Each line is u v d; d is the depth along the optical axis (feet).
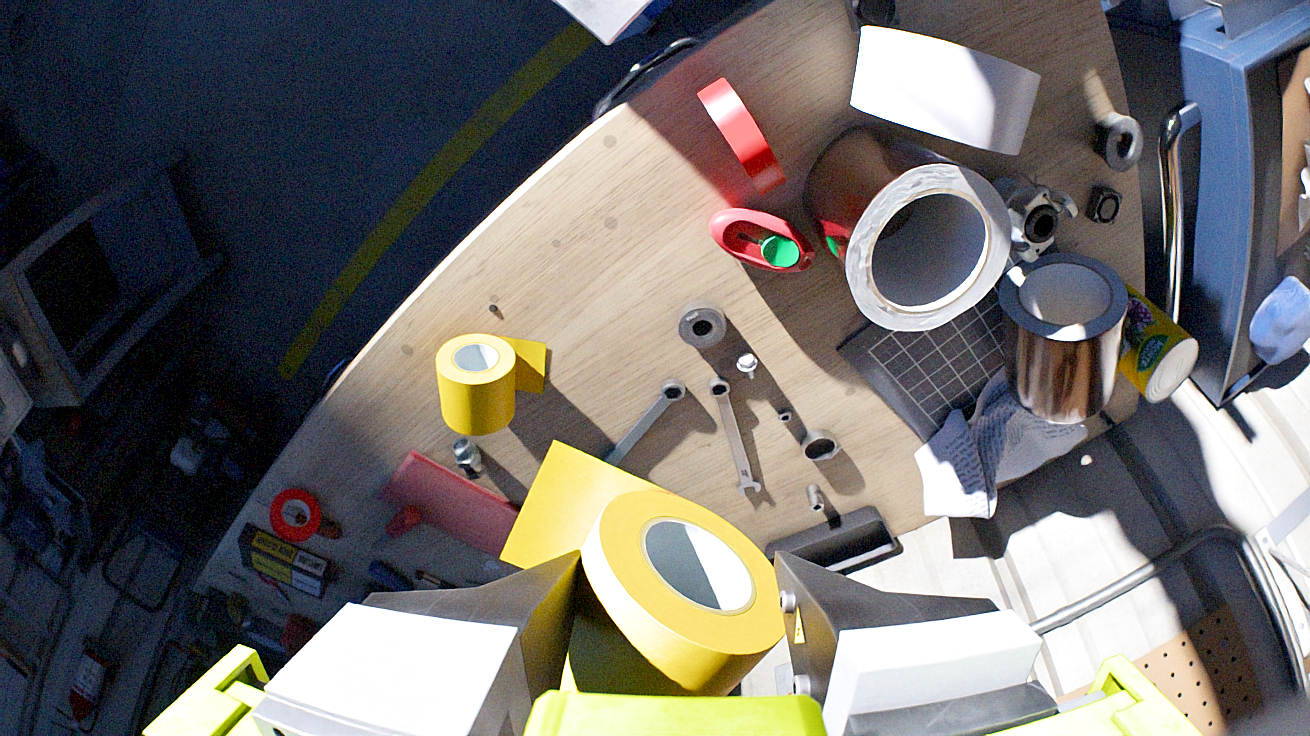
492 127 3.535
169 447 4.985
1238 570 0.930
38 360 1.983
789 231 1.078
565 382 1.477
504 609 0.295
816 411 1.556
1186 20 0.642
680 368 1.440
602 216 1.128
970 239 0.864
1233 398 1.223
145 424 4.749
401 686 0.207
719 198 1.096
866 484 1.825
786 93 0.926
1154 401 1.066
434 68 3.169
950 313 0.913
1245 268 0.828
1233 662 0.746
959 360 1.392
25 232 2.811
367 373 1.451
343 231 4.069
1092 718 0.177
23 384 1.834
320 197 3.815
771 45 0.858
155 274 3.302
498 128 3.543
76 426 3.111
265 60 2.878
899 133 0.875
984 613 0.261
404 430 1.628
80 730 2.109
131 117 2.844
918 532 2.066
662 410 1.525
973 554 1.817
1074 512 1.594
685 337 1.317
